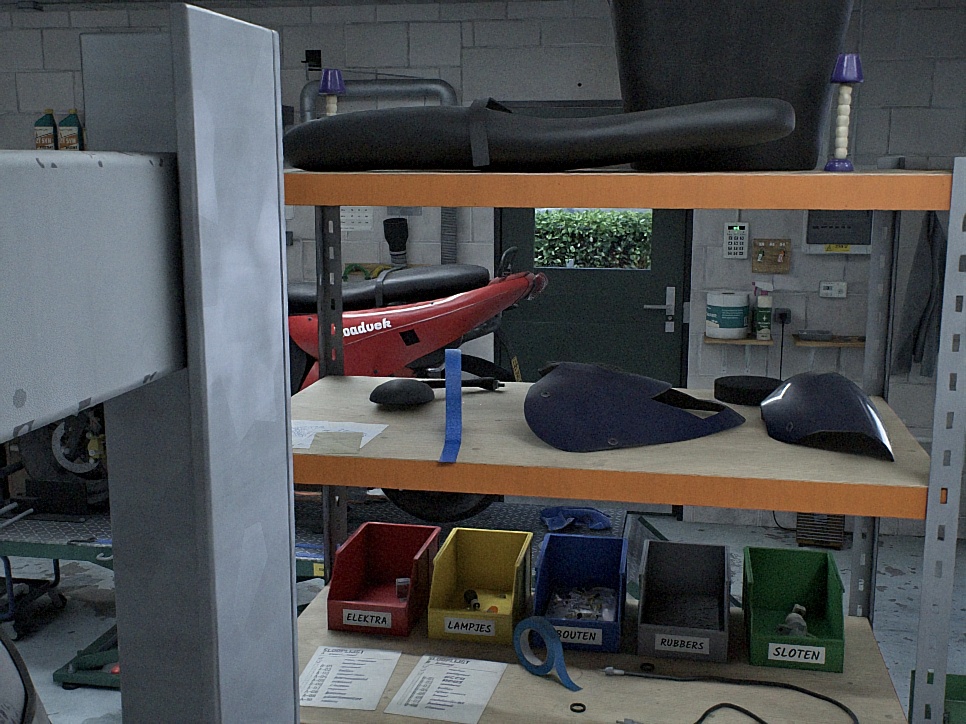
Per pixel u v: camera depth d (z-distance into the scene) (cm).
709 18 167.3
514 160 150.2
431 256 548.9
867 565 204.4
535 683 179.3
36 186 12.4
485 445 163.6
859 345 497.3
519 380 357.0
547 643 179.3
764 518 541.6
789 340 524.2
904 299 499.3
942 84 492.2
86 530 370.4
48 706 365.2
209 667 16.8
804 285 518.4
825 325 519.9
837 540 513.1
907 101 496.1
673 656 188.0
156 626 20.5
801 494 146.8
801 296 519.5
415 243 549.3
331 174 150.9
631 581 328.9
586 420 164.6
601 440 161.9
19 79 572.3
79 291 13.4
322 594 215.7
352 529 371.0
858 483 145.4
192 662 20.5
